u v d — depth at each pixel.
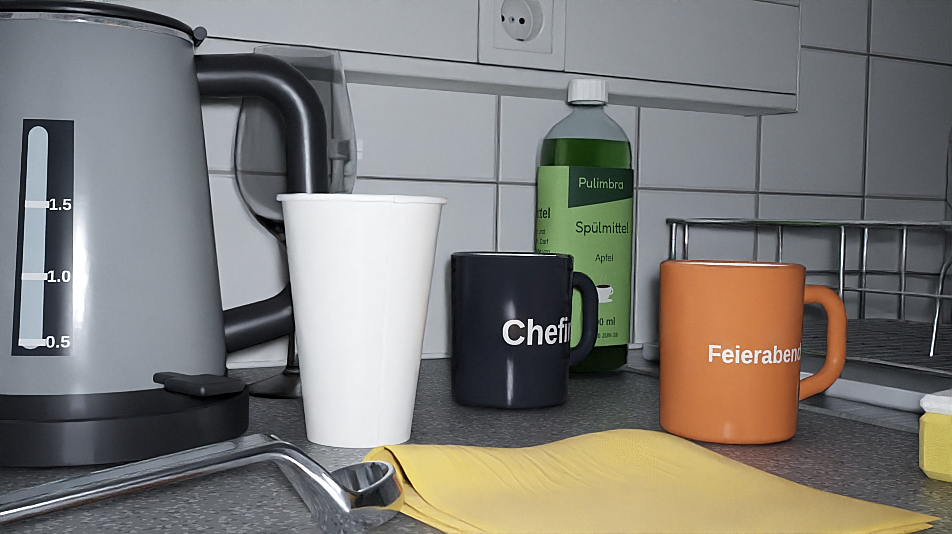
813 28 1.108
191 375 0.521
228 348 0.599
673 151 1.030
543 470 0.471
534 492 0.449
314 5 0.780
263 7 0.762
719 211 1.060
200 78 0.584
